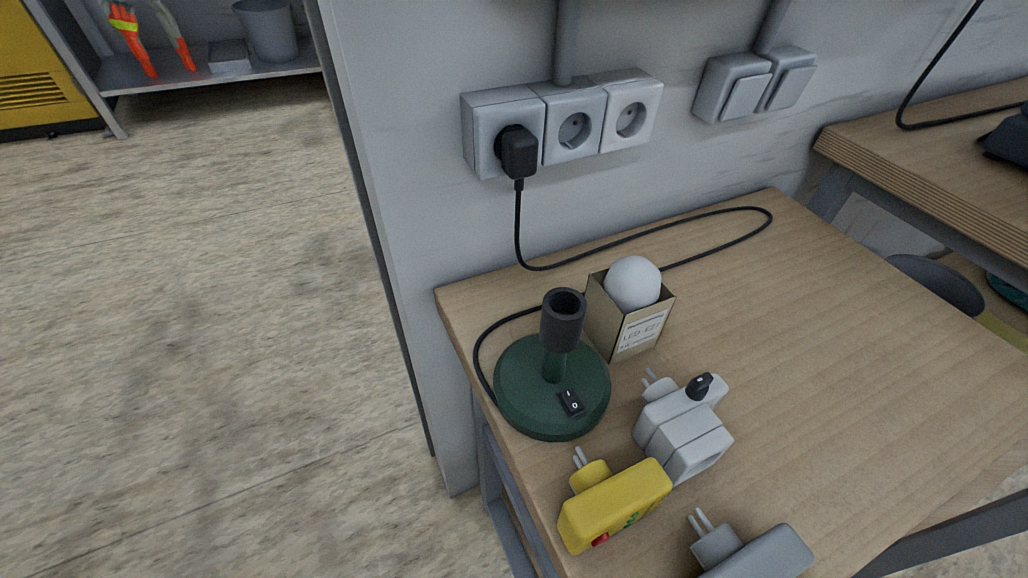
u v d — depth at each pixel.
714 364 0.494
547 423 0.409
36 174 1.986
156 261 1.644
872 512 0.391
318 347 1.413
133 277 1.583
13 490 1.079
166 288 1.554
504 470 0.678
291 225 1.826
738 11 0.490
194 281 1.584
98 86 2.130
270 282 1.598
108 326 1.430
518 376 0.442
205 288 1.563
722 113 0.527
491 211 0.526
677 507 0.386
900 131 0.707
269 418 1.239
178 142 2.234
